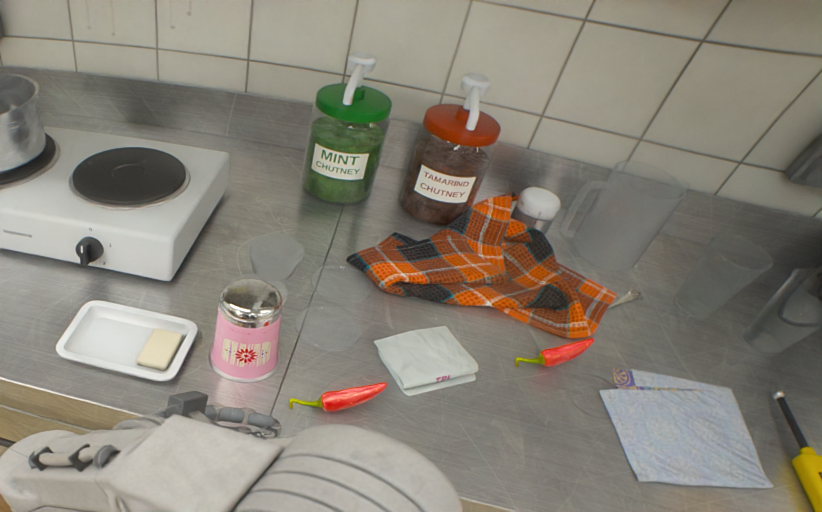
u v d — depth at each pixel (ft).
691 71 2.333
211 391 2.249
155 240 2.426
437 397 2.246
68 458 0.926
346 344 2.401
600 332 2.480
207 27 2.891
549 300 2.490
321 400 2.163
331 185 2.886
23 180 2.653
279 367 2.323
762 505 1.954
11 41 3.247
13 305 2.515
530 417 2.194
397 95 2.893
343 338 2.420
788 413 2.161
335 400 2.139
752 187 2.617
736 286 2.717
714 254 2.874
